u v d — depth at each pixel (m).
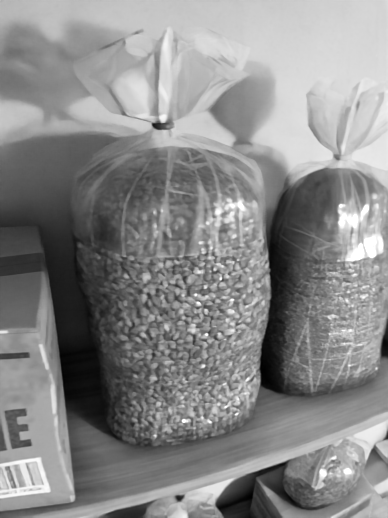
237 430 0.565
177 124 0.684
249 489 1.000
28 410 0.420
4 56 0.597
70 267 0.708
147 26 0.632
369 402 0.581
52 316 0.512
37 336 0.402
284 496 0.856
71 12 0.602
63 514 0.461
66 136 0.649
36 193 0.662
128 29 0.627
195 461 0.521
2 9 0.579
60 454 0.450
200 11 0.644
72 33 0.611
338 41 0.712
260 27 0.673
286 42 0.690
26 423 0.425
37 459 0.445
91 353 0.745
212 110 0.692
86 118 0.649
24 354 0.403
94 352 0.748
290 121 0.730
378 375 0.632
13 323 0.404
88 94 0.640
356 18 0.709
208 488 0.957
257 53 0.683
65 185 0.669
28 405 0.417
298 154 0.752
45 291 0.464
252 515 0.941
